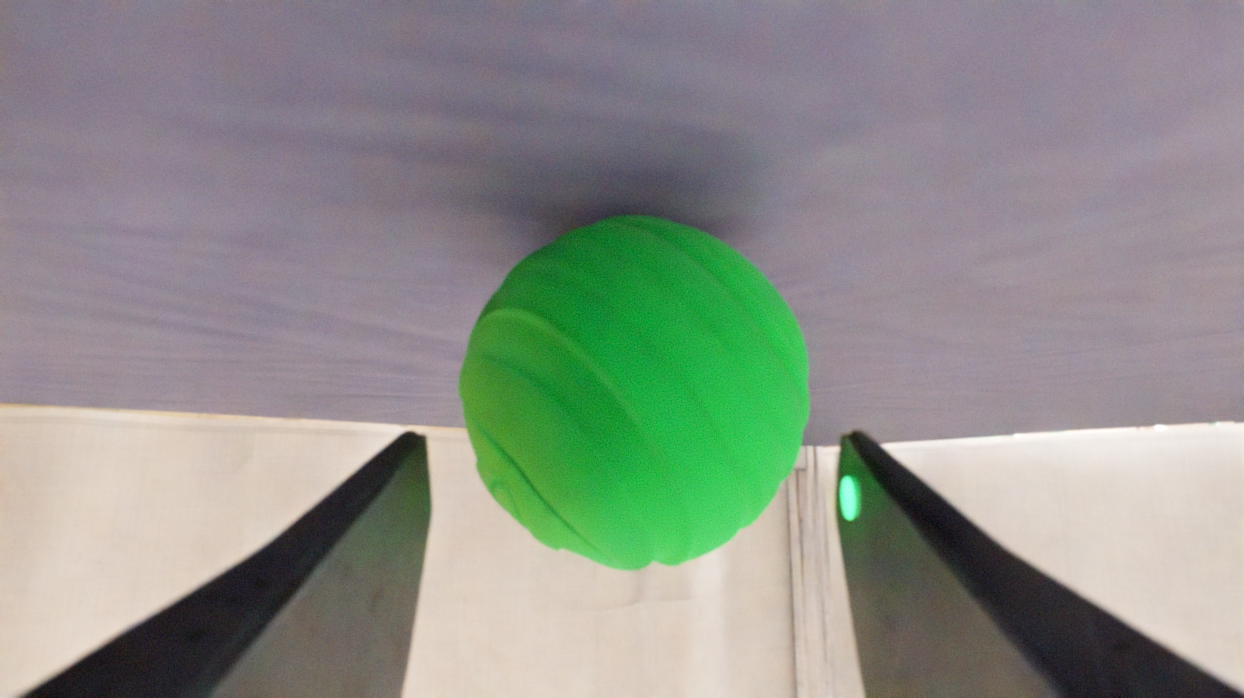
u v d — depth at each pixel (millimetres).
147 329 229
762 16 79
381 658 76
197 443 494
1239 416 491
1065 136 106
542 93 94
